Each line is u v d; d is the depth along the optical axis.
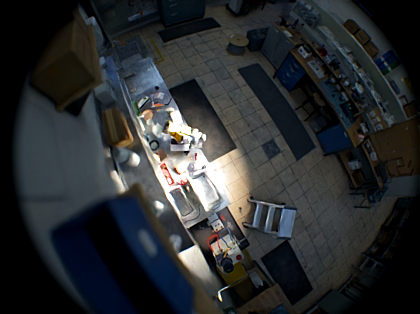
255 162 2.695
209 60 3.071
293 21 2.409
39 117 0.338
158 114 1.782
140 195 0.447
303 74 2.381
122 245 0.400
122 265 0.385
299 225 2.532
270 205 2.024
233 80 3.010
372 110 1.812
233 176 2.606
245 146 2.736
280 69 2.806
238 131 2.782
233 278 1.814
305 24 2.208
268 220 1.991
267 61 3.240
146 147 1.271
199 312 0.379
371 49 1.367
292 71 2.565
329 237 2.529
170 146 1.717
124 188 0.875
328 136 2.544
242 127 2.806
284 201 2.601
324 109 2.751
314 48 2.198
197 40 3.183
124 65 2.171
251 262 2.321
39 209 0.253
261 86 3.048
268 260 2.347
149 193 0.899
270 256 2.366
